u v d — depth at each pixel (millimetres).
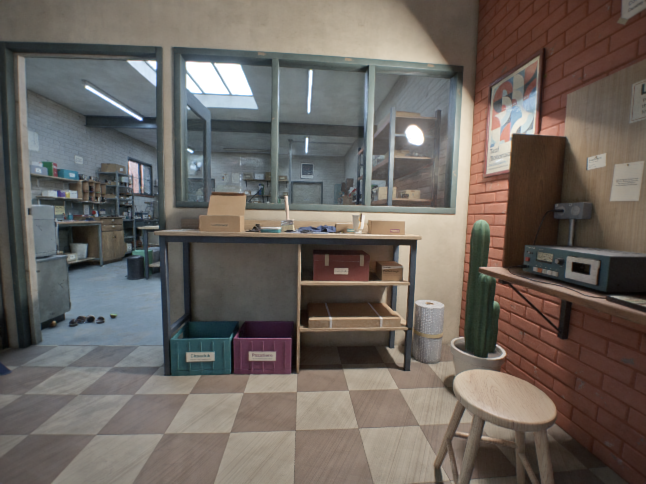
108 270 4865
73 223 4533
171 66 1929
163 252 1675
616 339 1118
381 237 1751
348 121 5604
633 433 1041
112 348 2071
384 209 2133
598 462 1151
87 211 5605
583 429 1243
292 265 2126
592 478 1077
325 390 1643
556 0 1401
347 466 1134
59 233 4944
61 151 4944
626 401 1071
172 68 1931
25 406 1408
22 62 1929
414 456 1188
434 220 2180
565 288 957
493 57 1900
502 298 1792
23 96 1949
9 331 2005
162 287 1693
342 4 1979
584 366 1248
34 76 3850
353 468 1125
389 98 4251
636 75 1034
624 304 758
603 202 1160
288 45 1977
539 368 1497
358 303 2151
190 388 1625
